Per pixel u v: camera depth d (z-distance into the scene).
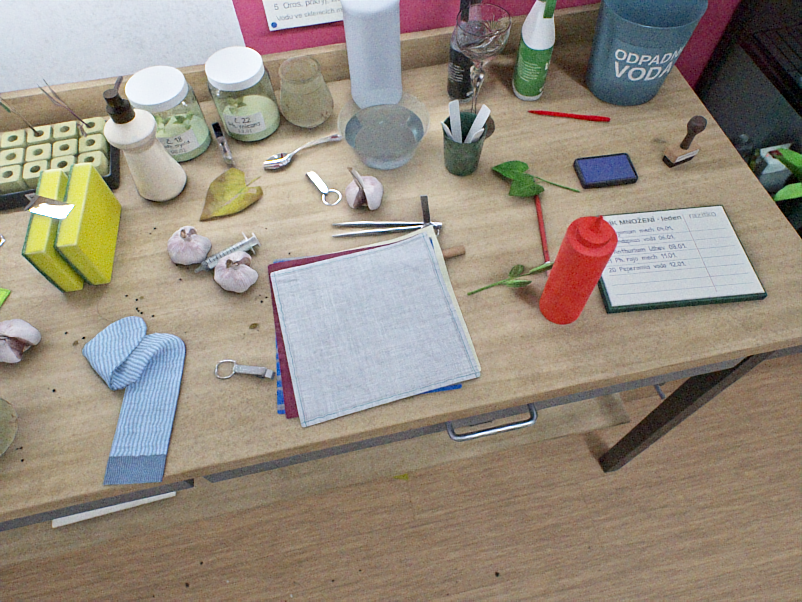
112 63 0.889
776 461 1.516
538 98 0.948
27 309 0.753
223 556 1.420
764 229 0.799
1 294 0.762
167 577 1.398
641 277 0.745
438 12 0.935
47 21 0.817
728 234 0.778
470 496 1.482
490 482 1.499
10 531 1.252
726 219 0.792
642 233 0.782
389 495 1.487
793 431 1.557
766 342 0.710
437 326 0.724
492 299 0.748
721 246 0.768
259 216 0.828
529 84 0.912
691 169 0.860
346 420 0.667
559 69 0.984
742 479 1.494
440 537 1.432
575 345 0.712
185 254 0.756
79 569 1.412
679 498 1.472
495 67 0.990
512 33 0.975
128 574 1.404
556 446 1.546
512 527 1.442
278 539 1.437
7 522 0.739
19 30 0.819
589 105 0.936
